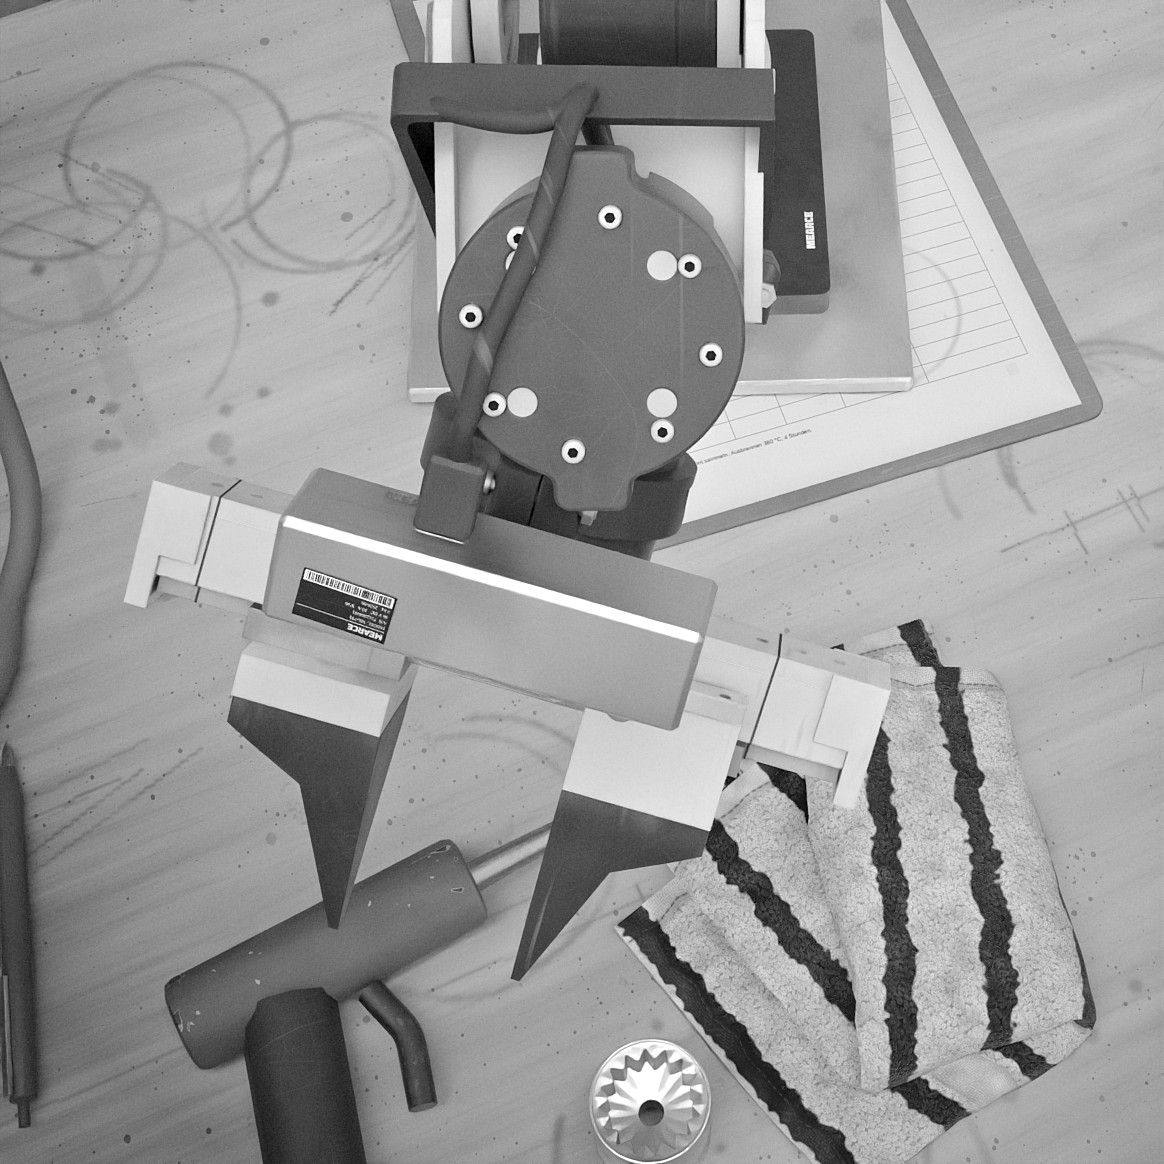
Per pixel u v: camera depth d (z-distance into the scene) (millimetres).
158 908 774
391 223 934
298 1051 718
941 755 789
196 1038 721
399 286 917
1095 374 904
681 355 432
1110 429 890
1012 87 983
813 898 761
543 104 440
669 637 434
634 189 426
